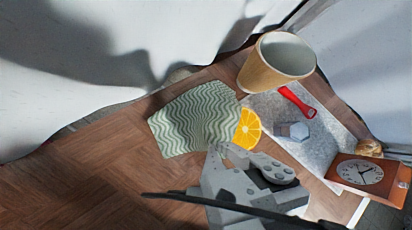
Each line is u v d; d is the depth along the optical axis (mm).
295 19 279
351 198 337
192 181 232
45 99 127
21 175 173
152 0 96
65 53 88
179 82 251
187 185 229
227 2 136
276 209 75
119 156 206
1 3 54
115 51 109
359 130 385
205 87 232
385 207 1427
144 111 226
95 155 198
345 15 263
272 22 297
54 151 185
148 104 229
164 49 165
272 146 290
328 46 327
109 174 200
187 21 147
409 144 366
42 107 134
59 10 66
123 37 101
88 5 71
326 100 362
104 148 202
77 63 101
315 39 328
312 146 319
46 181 179
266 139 289
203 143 188
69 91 134
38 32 70
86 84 132
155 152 222
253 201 75
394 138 370
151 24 111
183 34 166
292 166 298
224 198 87
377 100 331
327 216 307
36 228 170
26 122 140
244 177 92
